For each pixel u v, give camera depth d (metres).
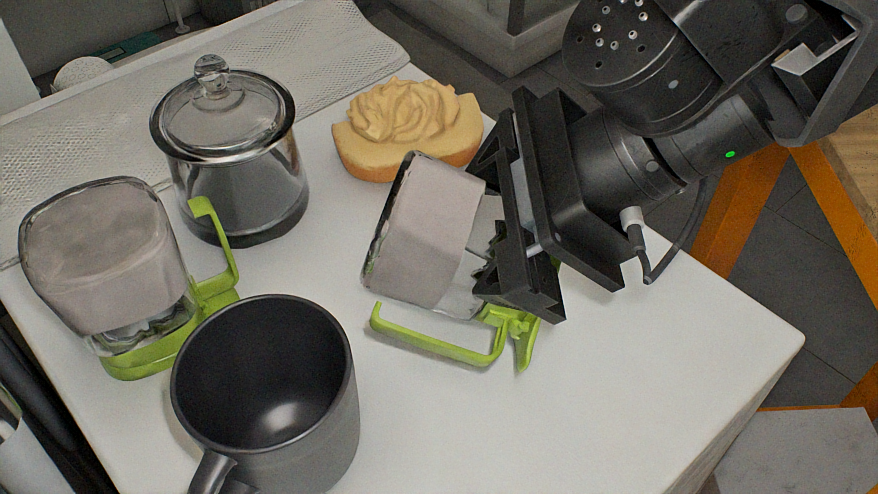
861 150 0.598
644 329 0.495
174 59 0.662
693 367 0.476
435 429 0.445
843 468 1.060
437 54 2.143
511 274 0.352
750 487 1.040
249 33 0.688
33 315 0.498
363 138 0.575
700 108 0.307
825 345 1.497
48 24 2.010
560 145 0.367
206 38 0.719
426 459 0.432
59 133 0.615
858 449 1.079
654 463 0.432
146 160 0.597
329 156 0.607
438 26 2.220
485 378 0.469
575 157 0.362
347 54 0.697
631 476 0.426
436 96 0.581
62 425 0.650
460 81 2.058
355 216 0.562
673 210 1.747
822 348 1.492
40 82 2.057
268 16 0.715
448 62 2.117
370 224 0.557
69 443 0.669
